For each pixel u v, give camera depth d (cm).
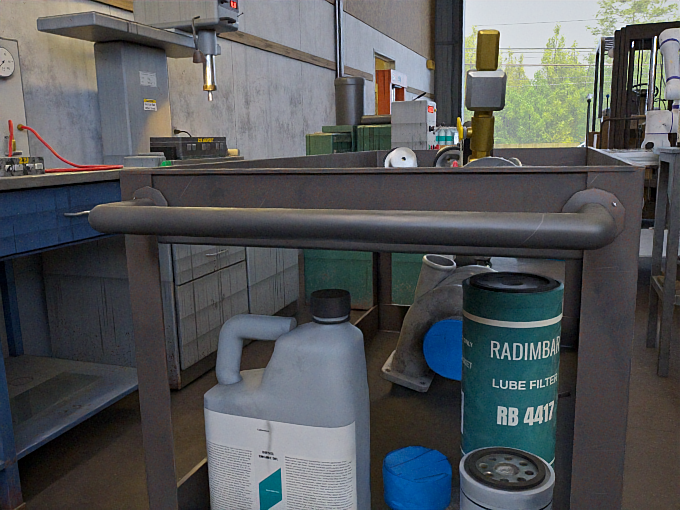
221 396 69.0
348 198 54.0
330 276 360.0
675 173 236.2
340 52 598.1
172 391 248.1
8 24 250.7
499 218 41.5
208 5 286.6
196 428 215.2
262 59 463.1
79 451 200.8
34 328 269.9
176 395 244.0
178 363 245.1
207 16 287.8
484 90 63.0
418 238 43.5
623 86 642.8
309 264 363.2
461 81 1037.2
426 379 116.9
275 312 324.4
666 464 184.5
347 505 66.5
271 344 303.3
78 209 184.6
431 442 96.6
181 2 291.0
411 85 920.5
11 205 161.9
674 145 637.0
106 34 263.1
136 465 191.2
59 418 188.9
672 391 236.8
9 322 243.5
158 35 279.9
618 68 645.4
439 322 109.4
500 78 62.4
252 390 68.3
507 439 72.7
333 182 54.2
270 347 298.8
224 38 409.2
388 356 135.5
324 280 361.8
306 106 546.5
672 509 162.3
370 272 351.1
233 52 422.2
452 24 1051.5
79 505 170.4
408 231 43.4
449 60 1062.3
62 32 256.0
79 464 192.5
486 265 454.6
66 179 176.1
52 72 273.4
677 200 237.7
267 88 473.0
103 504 170.7
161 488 67.2
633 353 279.0
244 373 75.5
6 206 160.4
